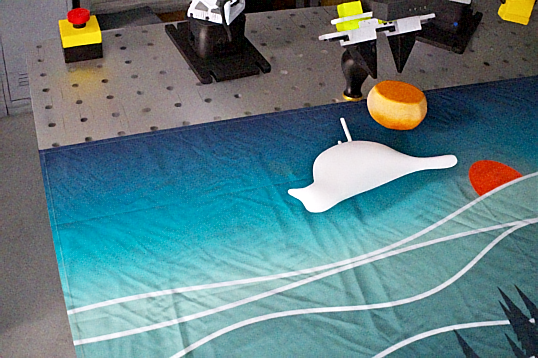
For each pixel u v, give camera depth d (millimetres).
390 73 1197
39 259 1980
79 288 776
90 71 1142
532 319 777
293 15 1356
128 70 1150
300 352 728
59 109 1051
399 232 883
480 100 1150
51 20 2344
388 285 811
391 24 1028
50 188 906
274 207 906
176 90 1110
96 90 1097
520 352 738
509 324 770
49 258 1986
